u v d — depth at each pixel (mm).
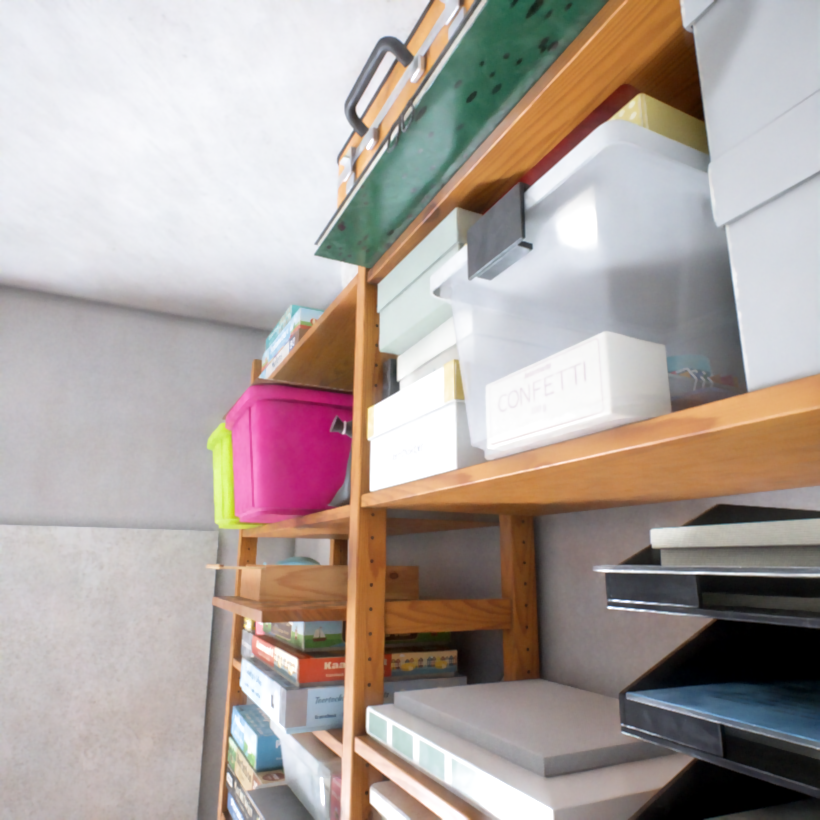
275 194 1527
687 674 348
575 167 413
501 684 838
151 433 2157
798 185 325
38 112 1255
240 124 1284
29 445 1985
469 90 574
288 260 1860
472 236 522
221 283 2017
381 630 823
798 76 328
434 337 774
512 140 614
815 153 315
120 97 1213
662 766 553
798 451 408
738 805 346
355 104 729
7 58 1121
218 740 2037
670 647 730
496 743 584
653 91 549
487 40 519
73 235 1728
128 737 1864
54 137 1329
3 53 1110
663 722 300
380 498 784
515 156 638
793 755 275
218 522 1484
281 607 881
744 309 345
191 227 1681
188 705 1958
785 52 337
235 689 1516
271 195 1531
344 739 796
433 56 629
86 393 2093
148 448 2141
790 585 405
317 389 1120
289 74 1152
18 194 1537
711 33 386
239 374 2342
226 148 1359
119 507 2061
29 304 2076
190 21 1041
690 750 285
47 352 2068
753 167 346
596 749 550
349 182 825
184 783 1895
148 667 1938
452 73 554
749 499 660
